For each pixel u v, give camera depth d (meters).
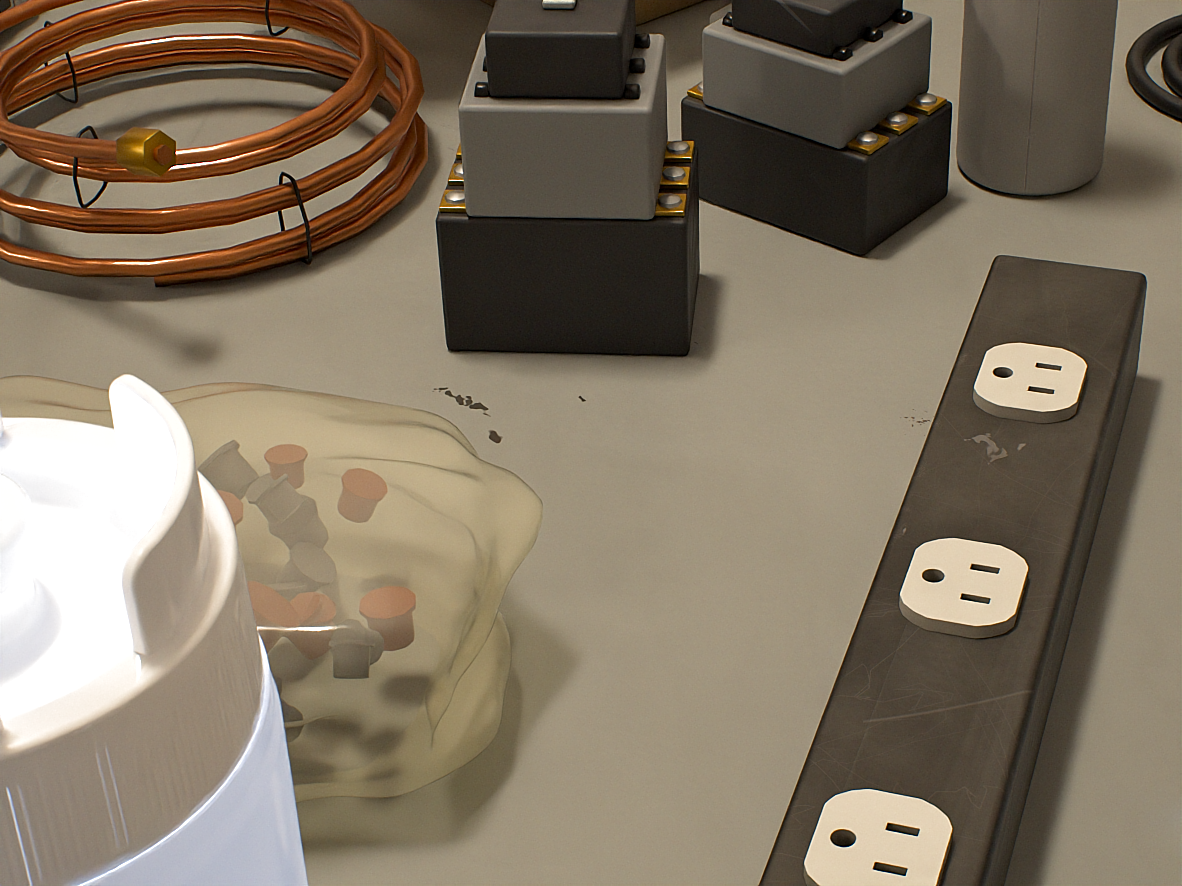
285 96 0.930
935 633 0.583
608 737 0.612
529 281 0.751
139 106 0.928
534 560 0.676
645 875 0.571
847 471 0.706
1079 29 0.803
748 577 0.666
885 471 0.706
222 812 0.265
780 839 0.526
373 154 0.824
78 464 0.283
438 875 0.573
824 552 0.674
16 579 0.260
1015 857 0.571
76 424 0.290
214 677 0.260
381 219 0.845
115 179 0.791
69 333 0.788
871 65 0.789
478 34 0.971
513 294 0.754
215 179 0.875
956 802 0.534
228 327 0.788
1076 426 0.655
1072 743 0.604
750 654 0.638
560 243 0.742
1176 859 0.569
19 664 0.261
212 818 0.264
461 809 0.592
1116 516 0.683
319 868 0.577
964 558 0.601
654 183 0.728
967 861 0.518
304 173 0.876
